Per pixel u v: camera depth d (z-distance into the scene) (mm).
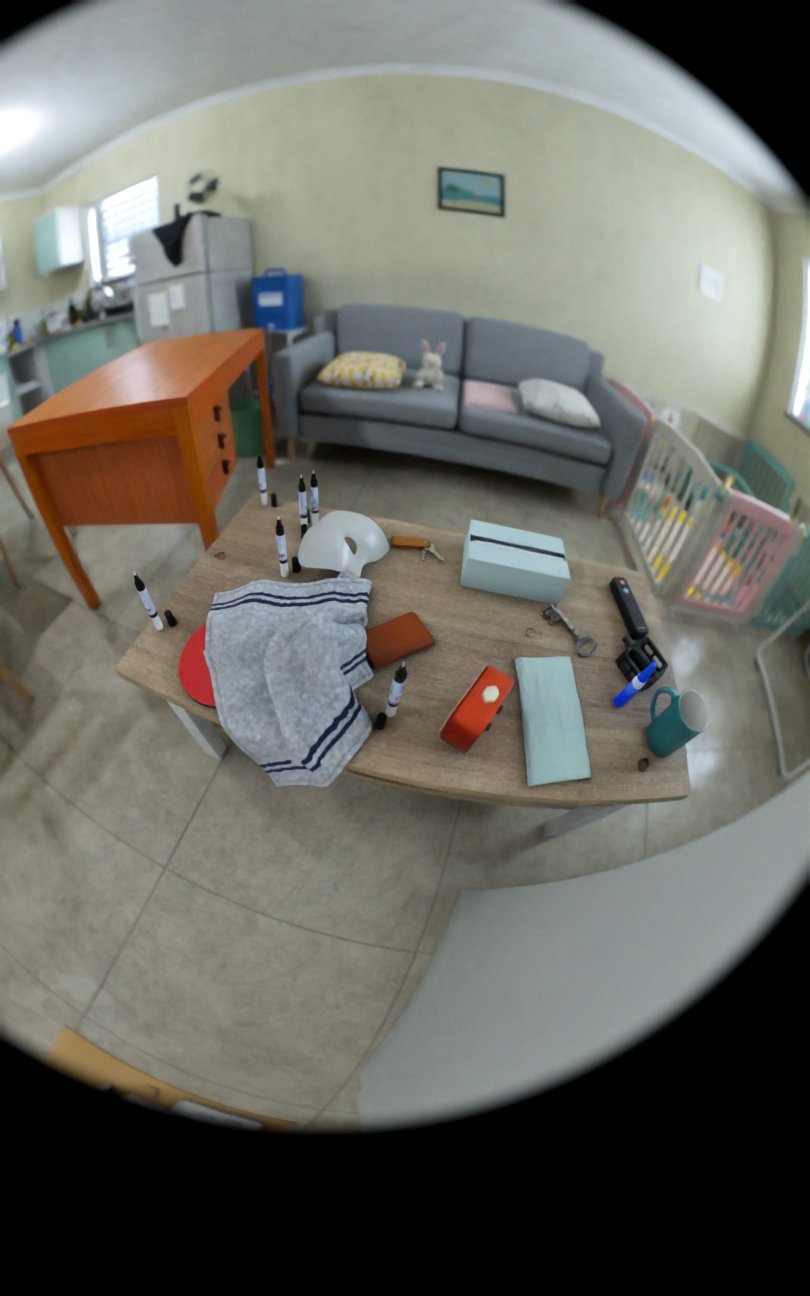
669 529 1107
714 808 474
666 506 1701
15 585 1301
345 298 2123
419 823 714
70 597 1289
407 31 480
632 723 433
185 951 436
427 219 1633
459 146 1232
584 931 161
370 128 1294
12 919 347
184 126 1419
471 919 418
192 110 1304
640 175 832
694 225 837
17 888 437
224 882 599
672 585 1032
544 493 1793
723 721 689
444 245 1710
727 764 562
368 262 1925
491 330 1762
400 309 1883
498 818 693
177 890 566
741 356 1162
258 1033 262
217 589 712
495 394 1681
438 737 476
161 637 621
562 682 511
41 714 892
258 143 1496
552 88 642
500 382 1893
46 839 590
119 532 1607
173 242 1570
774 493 1140
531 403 1435
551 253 1491
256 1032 264
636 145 676
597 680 511
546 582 629
